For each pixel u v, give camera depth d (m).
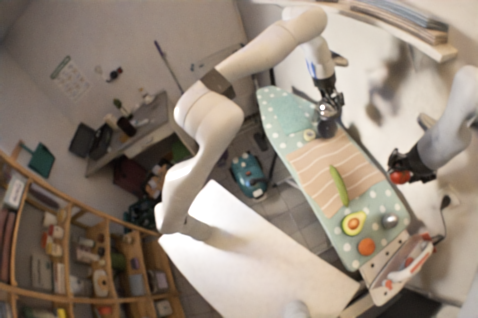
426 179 0.239
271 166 1.704
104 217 0.957
